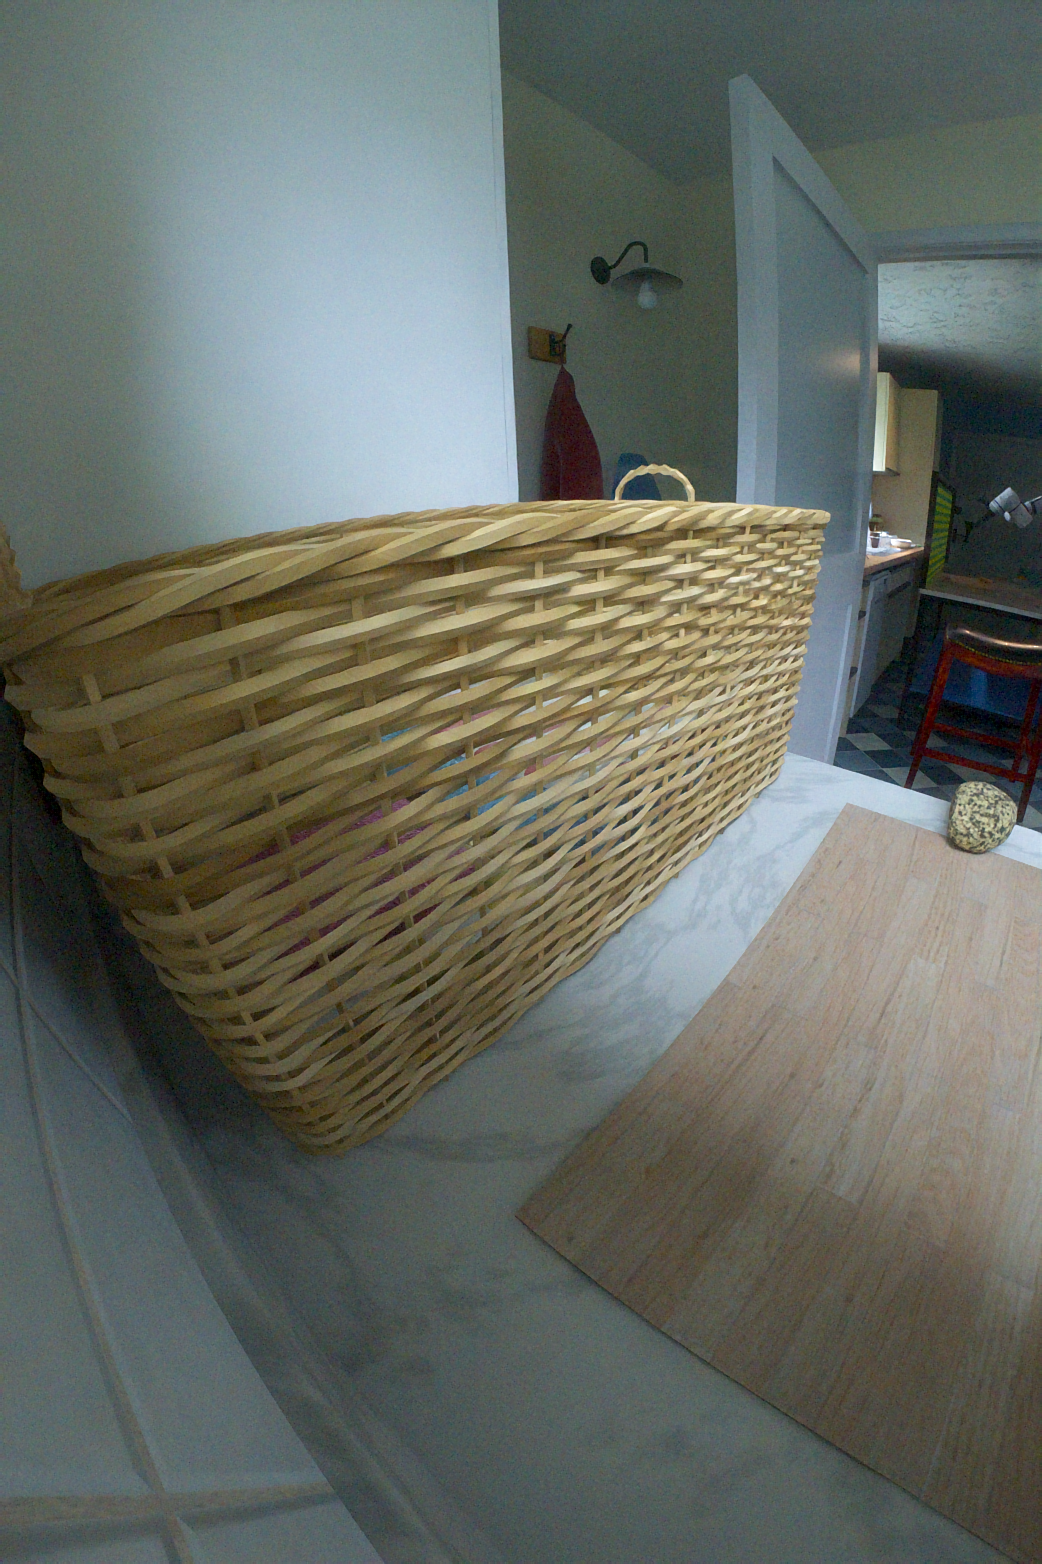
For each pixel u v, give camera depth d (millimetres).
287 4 235
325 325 407
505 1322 156
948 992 275
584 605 214
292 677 131
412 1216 195
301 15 246
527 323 1227
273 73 261
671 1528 92
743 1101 236
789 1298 153
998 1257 146
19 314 233
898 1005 274
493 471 614
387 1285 167
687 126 1060
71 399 285
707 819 398
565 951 303
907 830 425
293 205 333
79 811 112
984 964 289
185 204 275
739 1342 141
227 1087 245
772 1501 94
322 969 171
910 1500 86
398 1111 232
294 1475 70
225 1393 77
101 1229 86
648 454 1771
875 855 399
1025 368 2710
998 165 831
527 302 1200
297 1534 54
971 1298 135
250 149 284
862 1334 135
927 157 928
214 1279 121
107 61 186
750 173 664
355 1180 208
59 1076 122
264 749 136
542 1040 280
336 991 178
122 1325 66
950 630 1966
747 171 665
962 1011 261
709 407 1776
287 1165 211
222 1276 123
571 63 821
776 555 342
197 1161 180
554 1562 85
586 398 1474
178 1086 242
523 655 195
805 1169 201
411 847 183
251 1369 98
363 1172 212
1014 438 3863
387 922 186
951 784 2256
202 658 112
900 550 3253
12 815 224
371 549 135
